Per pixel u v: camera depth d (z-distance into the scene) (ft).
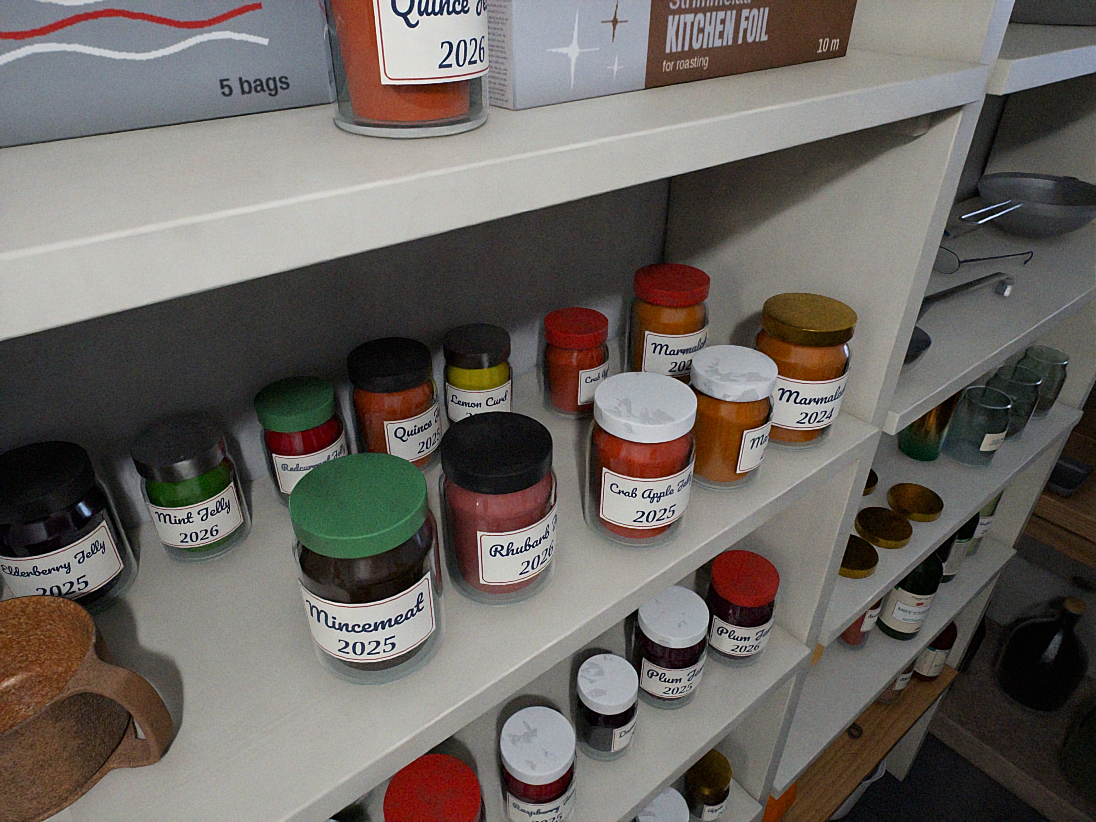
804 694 3.751
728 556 2.604
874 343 2.099
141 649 1.484
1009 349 2.667
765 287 2.329
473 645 1.498
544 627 1.538
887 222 1.952
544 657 1.507
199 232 0.731
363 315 1.968
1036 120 3.805
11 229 0.689
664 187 2.500
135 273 0.710
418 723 1.349
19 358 1.501
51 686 1.362
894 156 1.881
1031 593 6.815
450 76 0.971
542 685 2.565
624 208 2.428
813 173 2.071
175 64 1.035
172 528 1.612
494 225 2.123
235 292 1.726
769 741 3.085
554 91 1.201
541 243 2.272
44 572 1.445
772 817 4.153
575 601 1.599
